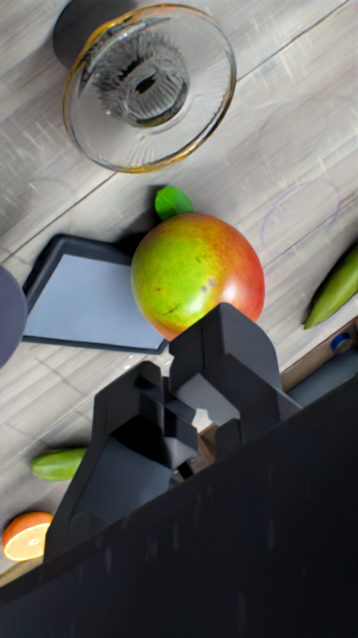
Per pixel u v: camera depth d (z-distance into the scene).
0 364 0.578
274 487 0.104
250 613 0.095
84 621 0.117
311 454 0.102
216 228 0.579
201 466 2.700
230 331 0.153
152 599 0.109
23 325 0.561
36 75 0.497
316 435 0.103
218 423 0.159
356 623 0.083
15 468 0.801
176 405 0.170
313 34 0.580
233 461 0.114
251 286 0.583
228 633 0.095
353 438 0.098
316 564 0.092
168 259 0.553
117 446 0.160
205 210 0.664
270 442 0.110
